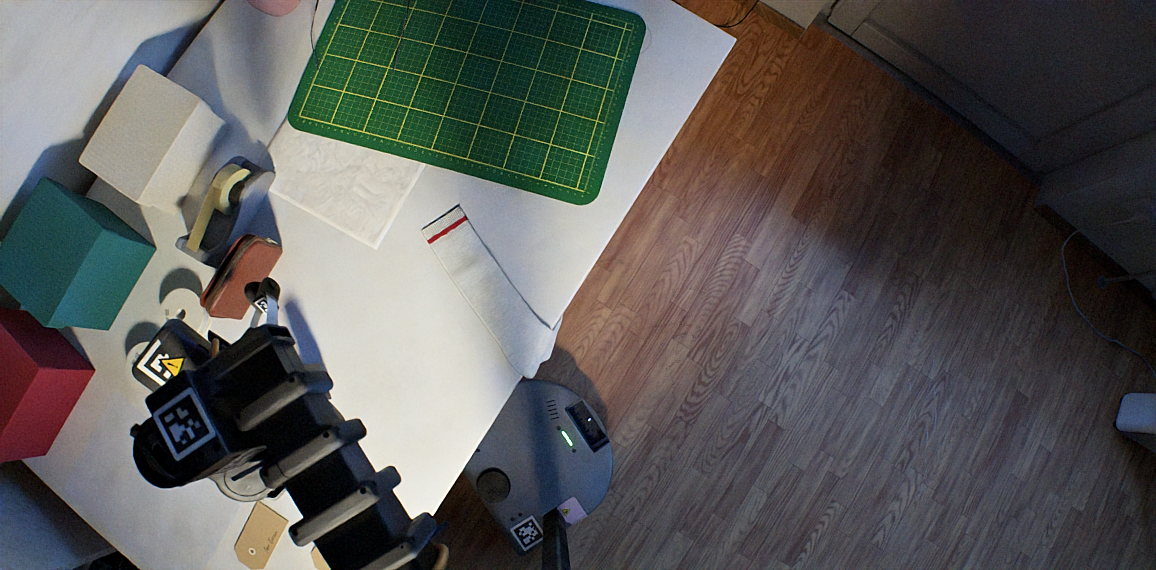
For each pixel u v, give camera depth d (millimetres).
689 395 1494
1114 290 1565
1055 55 1239
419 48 804
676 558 1440
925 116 1615
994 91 1474
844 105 1609
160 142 689
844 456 1482
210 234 743
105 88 723
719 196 1562
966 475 1481
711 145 1580
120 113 693
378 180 780
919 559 1449
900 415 1499
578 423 1371
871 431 1492
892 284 1545
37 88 621
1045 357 1531
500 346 754
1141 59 1085
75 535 753
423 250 770
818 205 1567
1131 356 1539
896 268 1551
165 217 767
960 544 1456
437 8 813
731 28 1630
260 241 698
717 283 1532
